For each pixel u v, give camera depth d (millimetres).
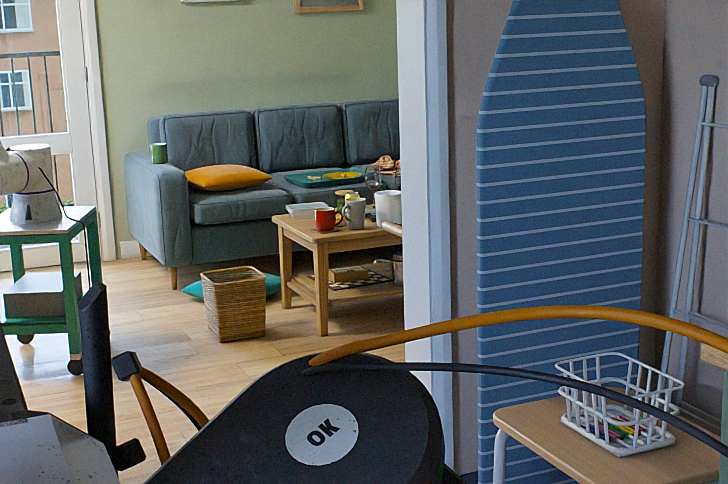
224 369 4227
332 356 461
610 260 2206
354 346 458
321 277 4537
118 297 5302
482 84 2143
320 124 6072
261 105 6245
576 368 2227
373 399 447
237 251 5446
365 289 4729
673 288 2237
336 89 6407
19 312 4221
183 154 5781
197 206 5293
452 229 2180
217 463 437
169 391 518
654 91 2309
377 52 6464
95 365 502
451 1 2083
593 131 2127
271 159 5977
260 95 6231
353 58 6411
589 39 2081
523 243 2115
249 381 4086
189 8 5977
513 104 2044
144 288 5450
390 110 6239
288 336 4608
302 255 6024
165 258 5300
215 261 5418
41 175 4198
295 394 456
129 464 518
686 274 2314
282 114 5990
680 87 2262
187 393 3984
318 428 441
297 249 5573
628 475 1744
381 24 6440
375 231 4568
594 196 2159
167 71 5996
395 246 6163
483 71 2139
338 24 6334
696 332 400
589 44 2083
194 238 5348
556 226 2138
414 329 452
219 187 5397
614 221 2191
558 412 2011
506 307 2130
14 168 4069
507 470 2210
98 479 449
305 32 6265
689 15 2210
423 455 424
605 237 2190
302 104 6083
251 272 4751
